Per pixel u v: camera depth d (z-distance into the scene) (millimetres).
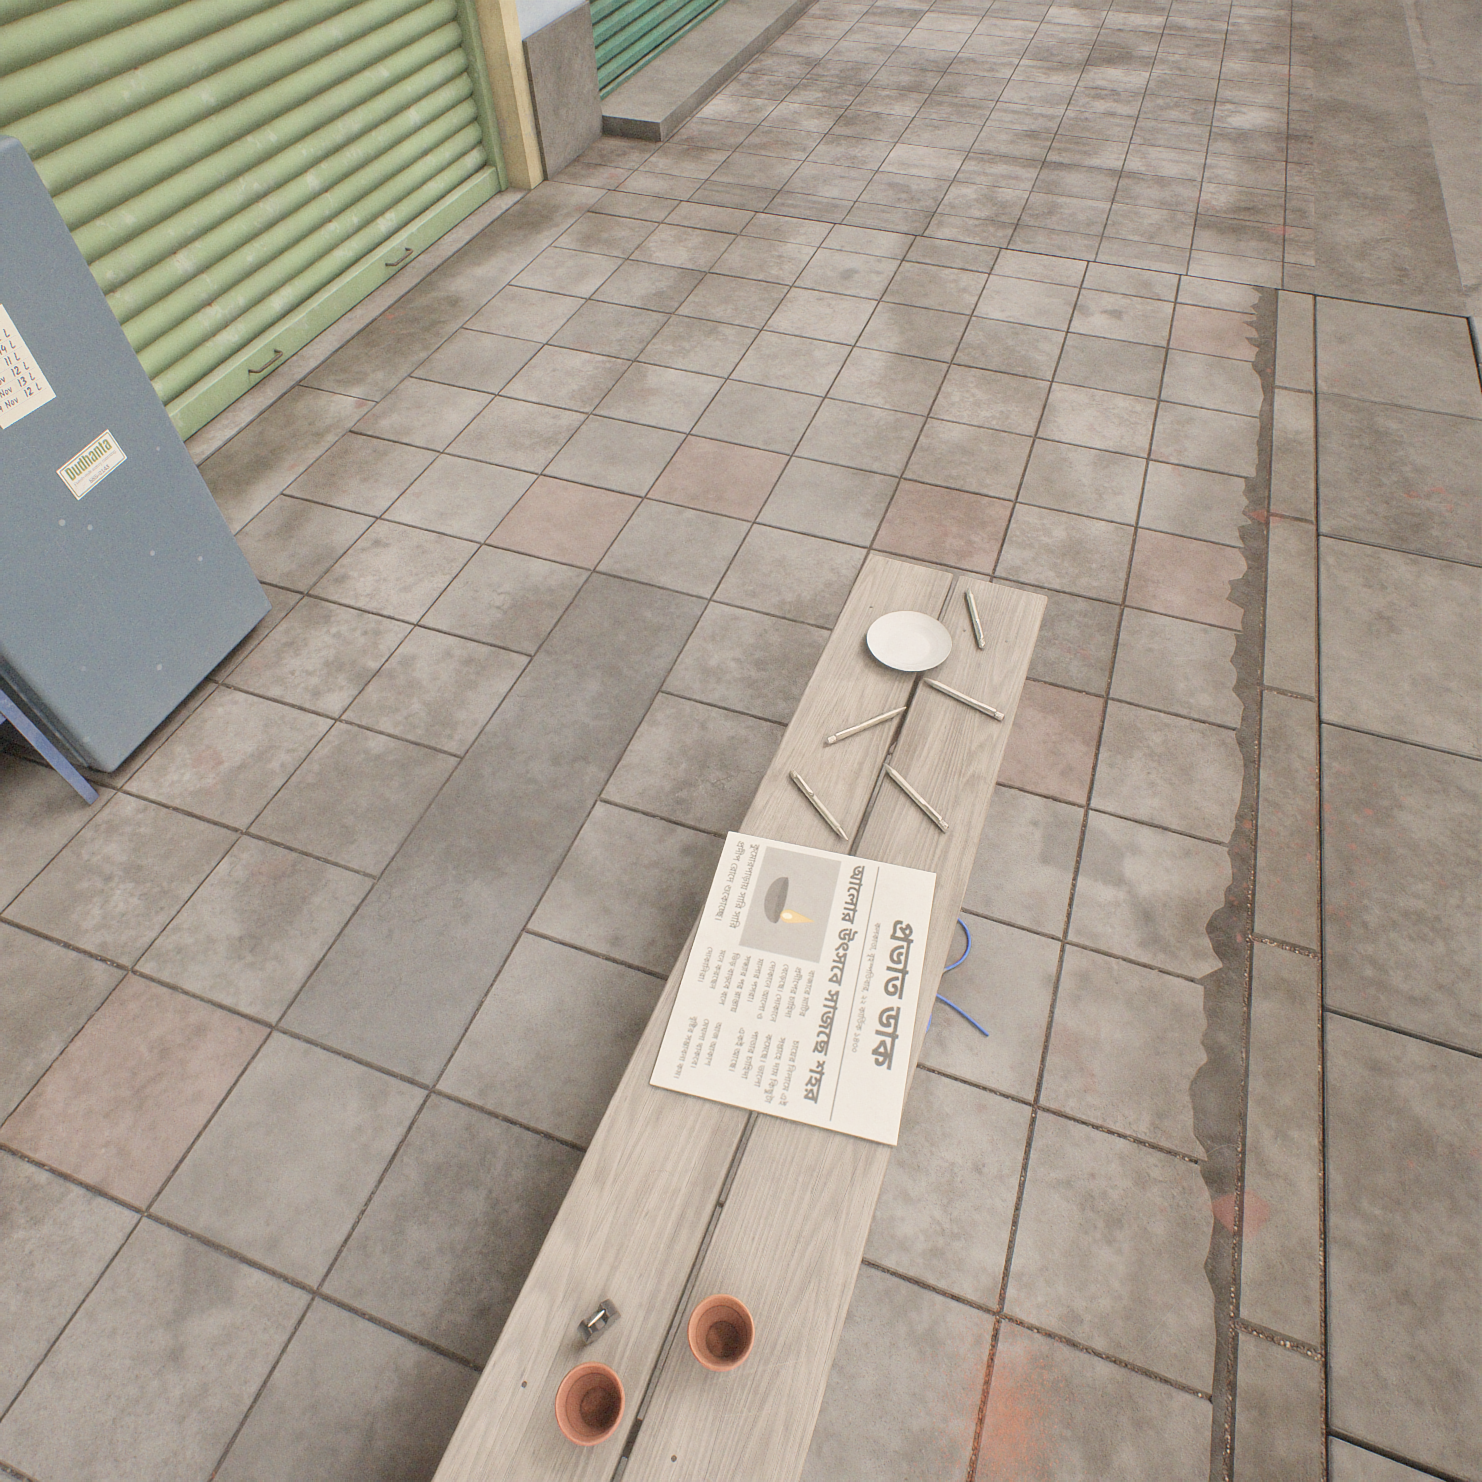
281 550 2327
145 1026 1572
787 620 2166
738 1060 1087
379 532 2366
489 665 2080
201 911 1706
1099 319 2994
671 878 1741
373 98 2976
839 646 1506
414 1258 1354
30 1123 1476
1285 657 2075
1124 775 1878
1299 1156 1431
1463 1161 1425
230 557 1978
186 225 2476
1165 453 2547
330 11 2724
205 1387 1261
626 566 2280
